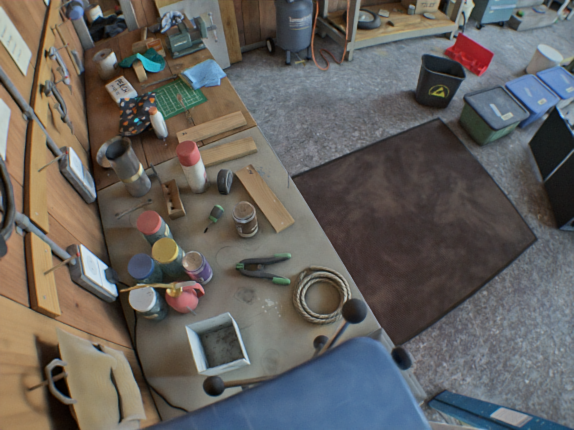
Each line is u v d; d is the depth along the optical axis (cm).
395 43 310.7
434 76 233.1
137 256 89.2
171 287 81.3
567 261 189.1
